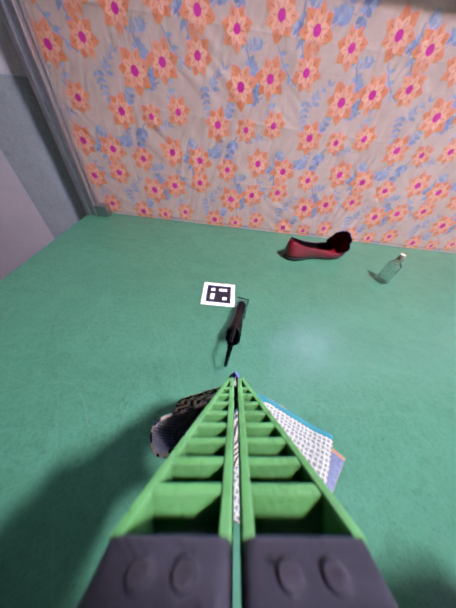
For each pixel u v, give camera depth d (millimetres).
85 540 232
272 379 388
